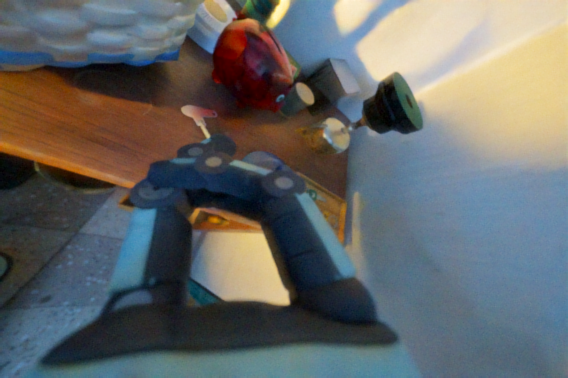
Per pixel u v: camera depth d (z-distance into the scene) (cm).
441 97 36.5
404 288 25.5
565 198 21.0
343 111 48.8
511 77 30.5
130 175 16.8
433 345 21.9
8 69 13.6
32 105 14.6
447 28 31.8
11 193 64.9
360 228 33.8
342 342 5.3
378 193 34.9
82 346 5.2
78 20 12.1
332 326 5.7
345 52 36.6
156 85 20.4
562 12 29.8
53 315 63.9
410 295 24.8
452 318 21.7
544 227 20.8
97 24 12.8
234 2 32.3
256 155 20.4
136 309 6.2
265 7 27.8
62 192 70.9
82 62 15.2
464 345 20.6
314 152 35.3
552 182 22.0
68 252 68.1
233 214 21.9
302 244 7.4
